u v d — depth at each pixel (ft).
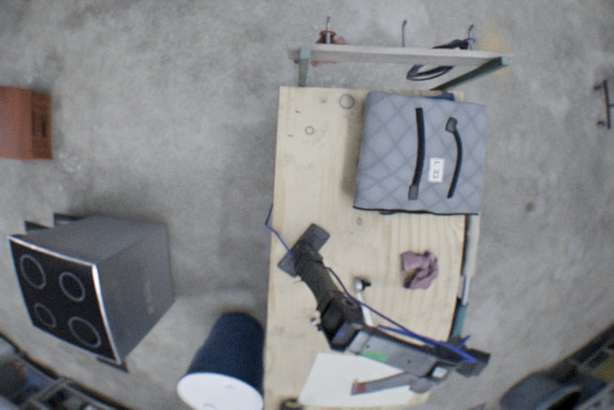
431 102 2.894
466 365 1.065
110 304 2.794
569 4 6.923
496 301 4.540
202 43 6.590
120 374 3.778
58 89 6.225
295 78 6.338
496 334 4.162
